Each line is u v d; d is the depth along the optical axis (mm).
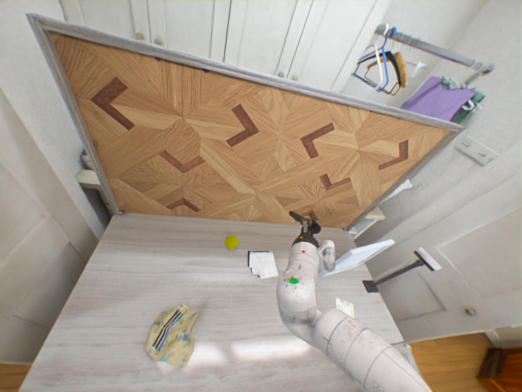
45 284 725
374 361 236
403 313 1204
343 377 676
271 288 833
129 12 776
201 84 539
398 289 1245
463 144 1090
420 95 1246
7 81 538
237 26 821
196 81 532
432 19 1129
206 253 874
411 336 1141
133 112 580
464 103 1015
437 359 1619
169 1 759
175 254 837
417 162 825
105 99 548
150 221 918
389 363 229
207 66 493
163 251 833
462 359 1669
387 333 818
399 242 1320
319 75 986
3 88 531
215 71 502
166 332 611
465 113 1070
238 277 832
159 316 662
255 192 889
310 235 578
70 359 553
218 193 874
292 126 656
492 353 1718
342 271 980
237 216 1017
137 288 715
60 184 692
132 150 676
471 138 1061
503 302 816
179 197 873
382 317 861
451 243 1005
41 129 662
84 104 553
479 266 900
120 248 799
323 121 651
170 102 568
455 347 1728
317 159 772
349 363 251
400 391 208
